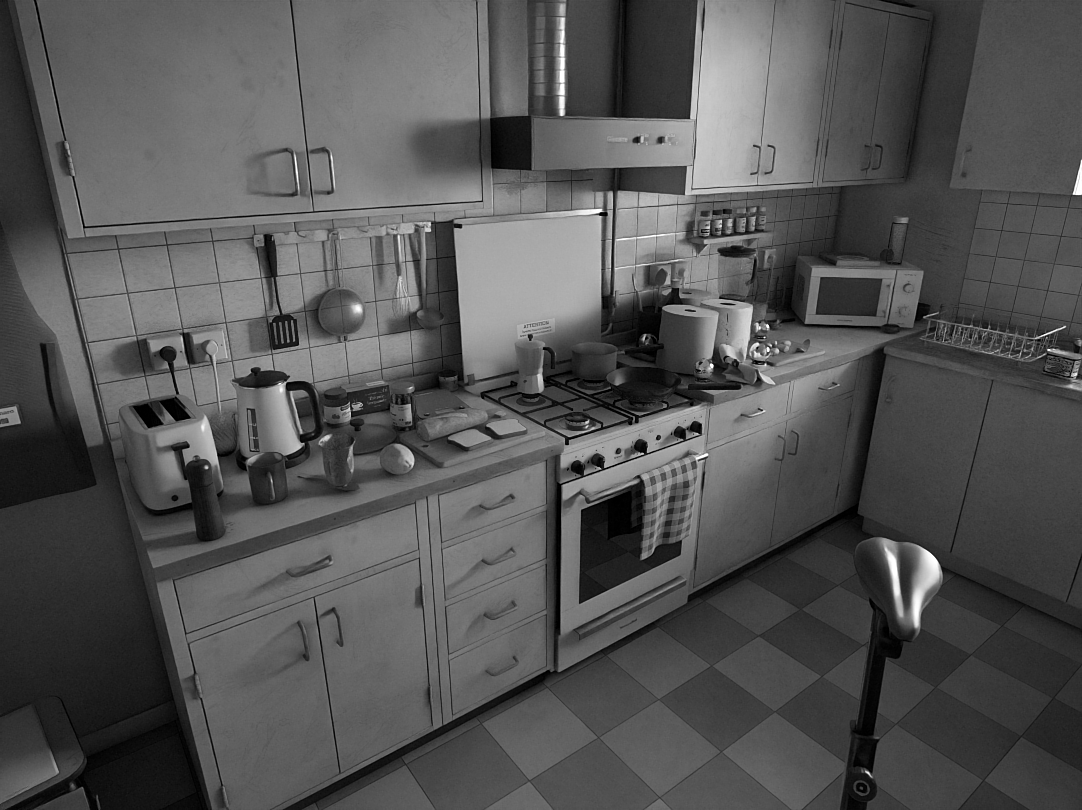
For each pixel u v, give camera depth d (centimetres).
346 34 151.9
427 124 168.9
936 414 264.0
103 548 182.7
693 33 211.8
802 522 286.7
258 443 167.5
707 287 297.0
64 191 130.0
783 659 231.9
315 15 147.1
